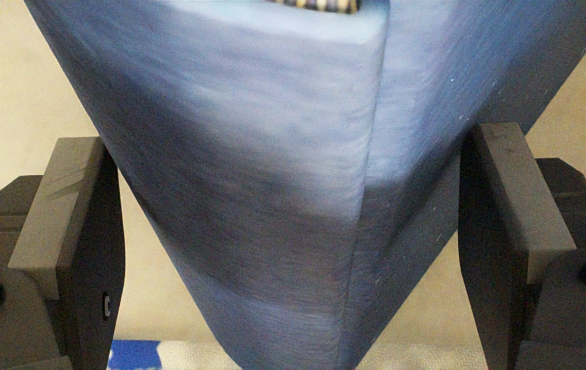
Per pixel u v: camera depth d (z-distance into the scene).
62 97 0.315
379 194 0.124
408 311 0.302
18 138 0.312
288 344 0.198
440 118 0.117
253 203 0.109
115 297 0.156
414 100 0.096
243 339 0.219
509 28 0.120
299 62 0.072
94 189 0.142
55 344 0.110
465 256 0.160
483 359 0.295
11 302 0.117
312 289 0.145
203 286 0.183
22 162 0.311
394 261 0.183
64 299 0.127
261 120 0.085
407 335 0.300
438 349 0.295
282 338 0.193
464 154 0.158
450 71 0.102
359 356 0.274
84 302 0.132
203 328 0.301
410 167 0.120
